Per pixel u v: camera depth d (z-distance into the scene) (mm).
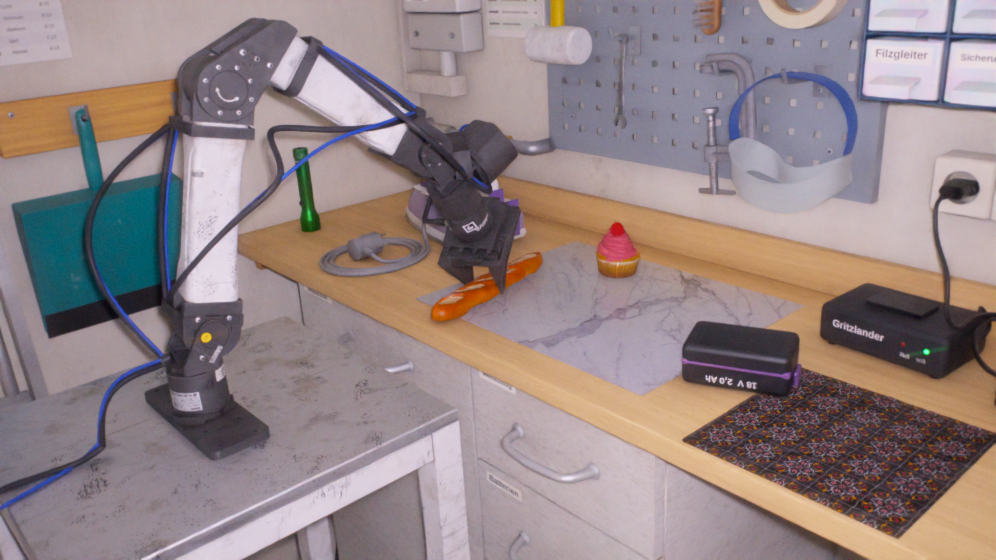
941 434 823
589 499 1009
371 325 1298
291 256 1433
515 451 1027
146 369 971
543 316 1139
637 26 1272
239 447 921
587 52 1314
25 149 1290
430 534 1035
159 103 1404
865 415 860
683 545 983
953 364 917
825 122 1092
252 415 973
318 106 945
